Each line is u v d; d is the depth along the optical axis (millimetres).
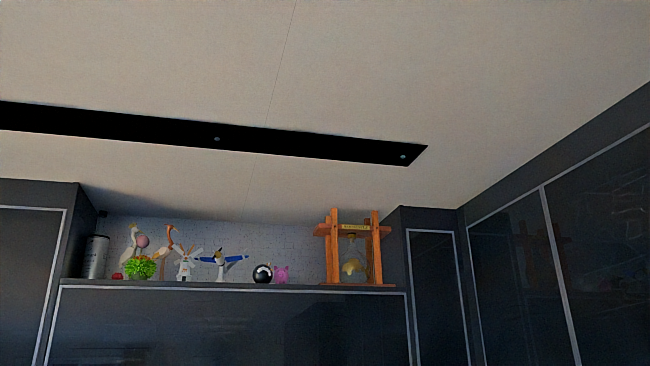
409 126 1276
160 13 864
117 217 1904
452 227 1887
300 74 1047
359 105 1172
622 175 1145
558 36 946
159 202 1782
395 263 1855
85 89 1084
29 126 1207
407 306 1714
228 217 1965
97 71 1022
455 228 1888
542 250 1401
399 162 1457
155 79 1053
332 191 1713
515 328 1495
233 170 1522
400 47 967
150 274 1555
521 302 1476
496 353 1582
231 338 1520
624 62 1030
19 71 1016
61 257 1485
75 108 1139
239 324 1542
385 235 1897
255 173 1548
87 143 1329
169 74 1037
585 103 1185
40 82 1055
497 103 1176
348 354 1593
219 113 1194
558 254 1335
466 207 1845
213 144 1320
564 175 1335
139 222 1918
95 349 1413
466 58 1006
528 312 1441
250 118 1220
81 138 1301
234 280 1925
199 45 949
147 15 868
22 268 1447
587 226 1240
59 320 1419
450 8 867
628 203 1122
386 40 946
